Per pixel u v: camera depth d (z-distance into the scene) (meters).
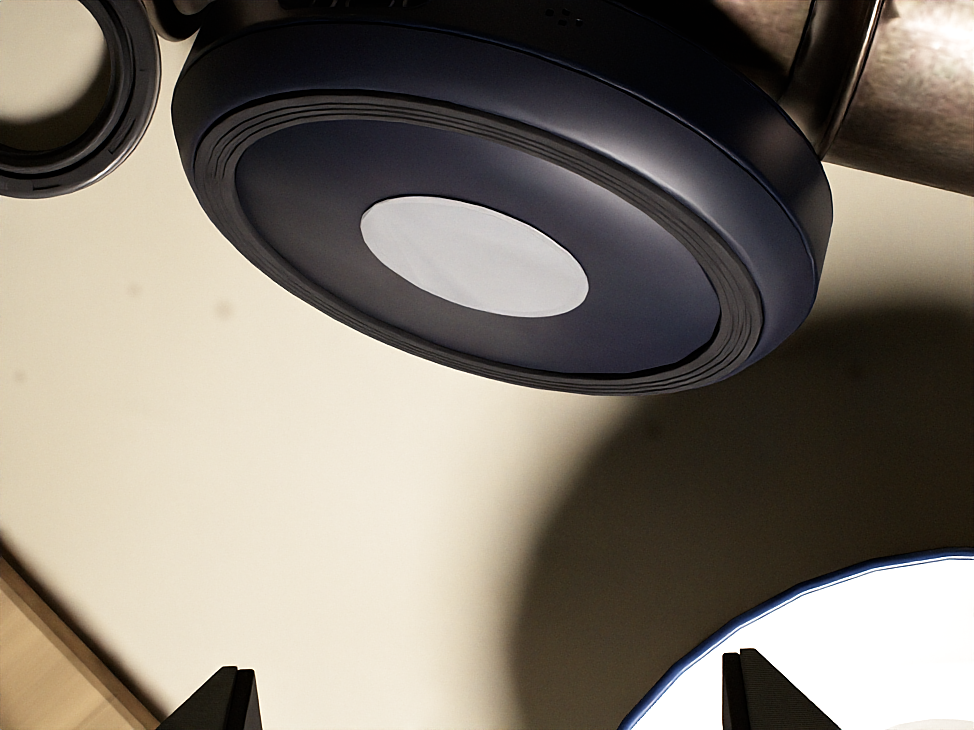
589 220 0.364
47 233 0.462
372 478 0.465
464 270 0.396
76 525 0.471
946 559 0.412
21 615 0.463
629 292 0.385
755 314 0.375
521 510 0.464
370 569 0.468
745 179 0.350
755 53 0.366
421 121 0.347
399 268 0.404
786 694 0.229
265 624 0.472
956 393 0.453
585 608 0.466
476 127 0.344
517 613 0.467
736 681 0.233
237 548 0.469
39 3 0.454
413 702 0.472
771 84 0.375
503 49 0.336
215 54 0.365
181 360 0.464
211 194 0.397
